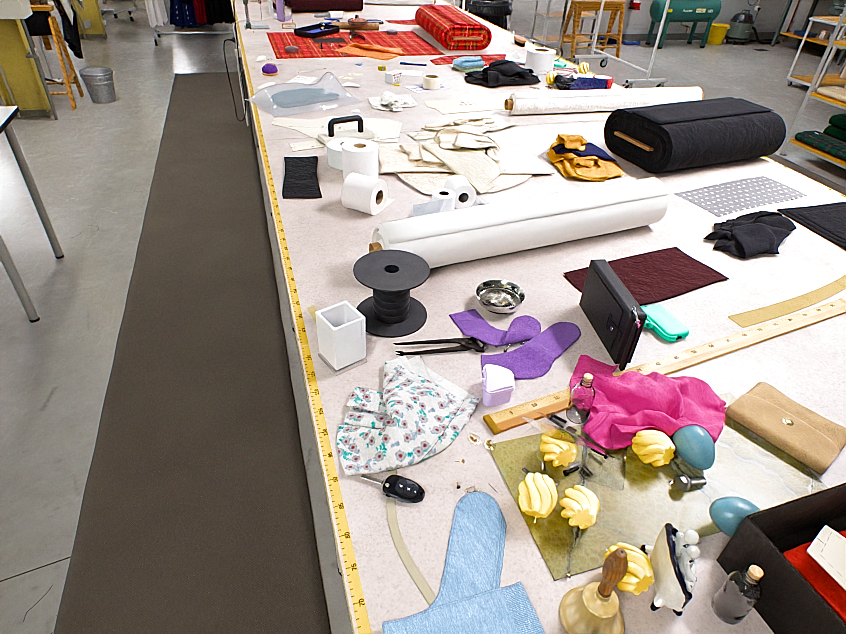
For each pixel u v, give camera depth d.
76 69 6.004
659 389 1.012
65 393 2.221
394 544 0.795
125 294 2.771
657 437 0.898
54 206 3.481
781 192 1.862
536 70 3.008
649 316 1.237
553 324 1.222
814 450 0.934
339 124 2.223
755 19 9.003
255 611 1.577
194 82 5.778
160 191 3.700
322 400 1.015
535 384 1.072
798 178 1.974
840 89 4.402
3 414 2.121
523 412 1.001
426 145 1.934
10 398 2.188
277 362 2.411
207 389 2.264
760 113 2.022
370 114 2.346
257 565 1.684
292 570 1.676
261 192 3.753
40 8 4.614
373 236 1.351
